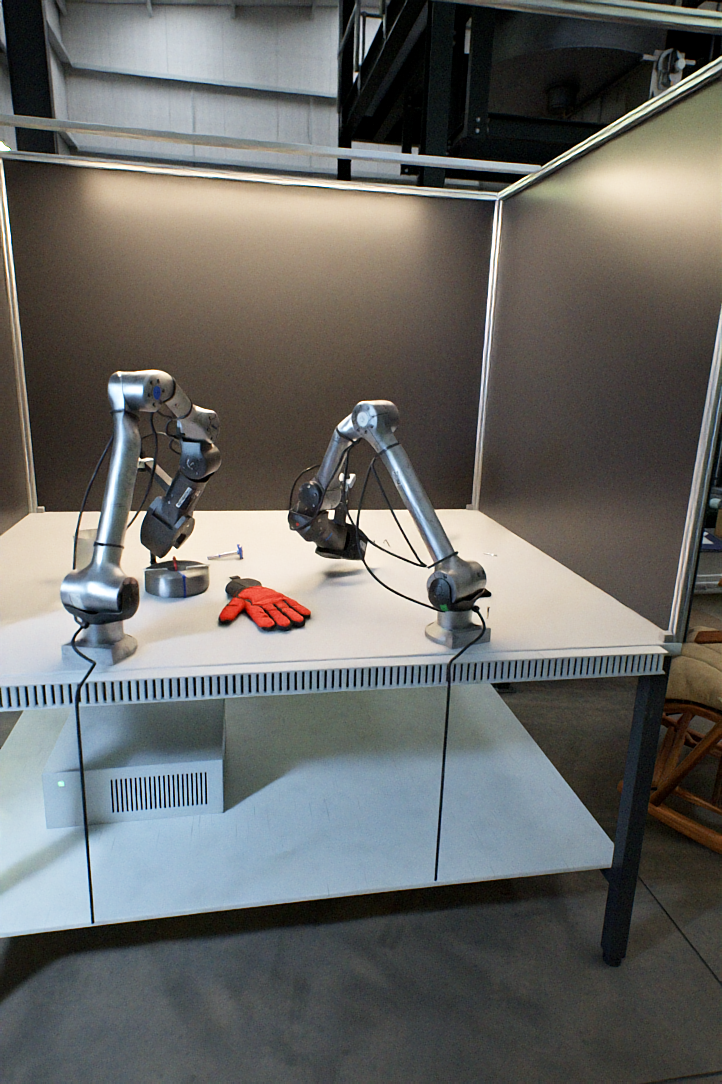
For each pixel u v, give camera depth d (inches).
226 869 55.28
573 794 66.41
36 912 50.68
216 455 56.20
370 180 544.86
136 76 498.67
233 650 46.65
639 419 55.72
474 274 85.46
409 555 70.61
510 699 103.61
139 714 67.58
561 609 56.63
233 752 71.30
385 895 65.21
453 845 58.86
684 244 50.04
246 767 68.81
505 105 257.20
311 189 79.61
